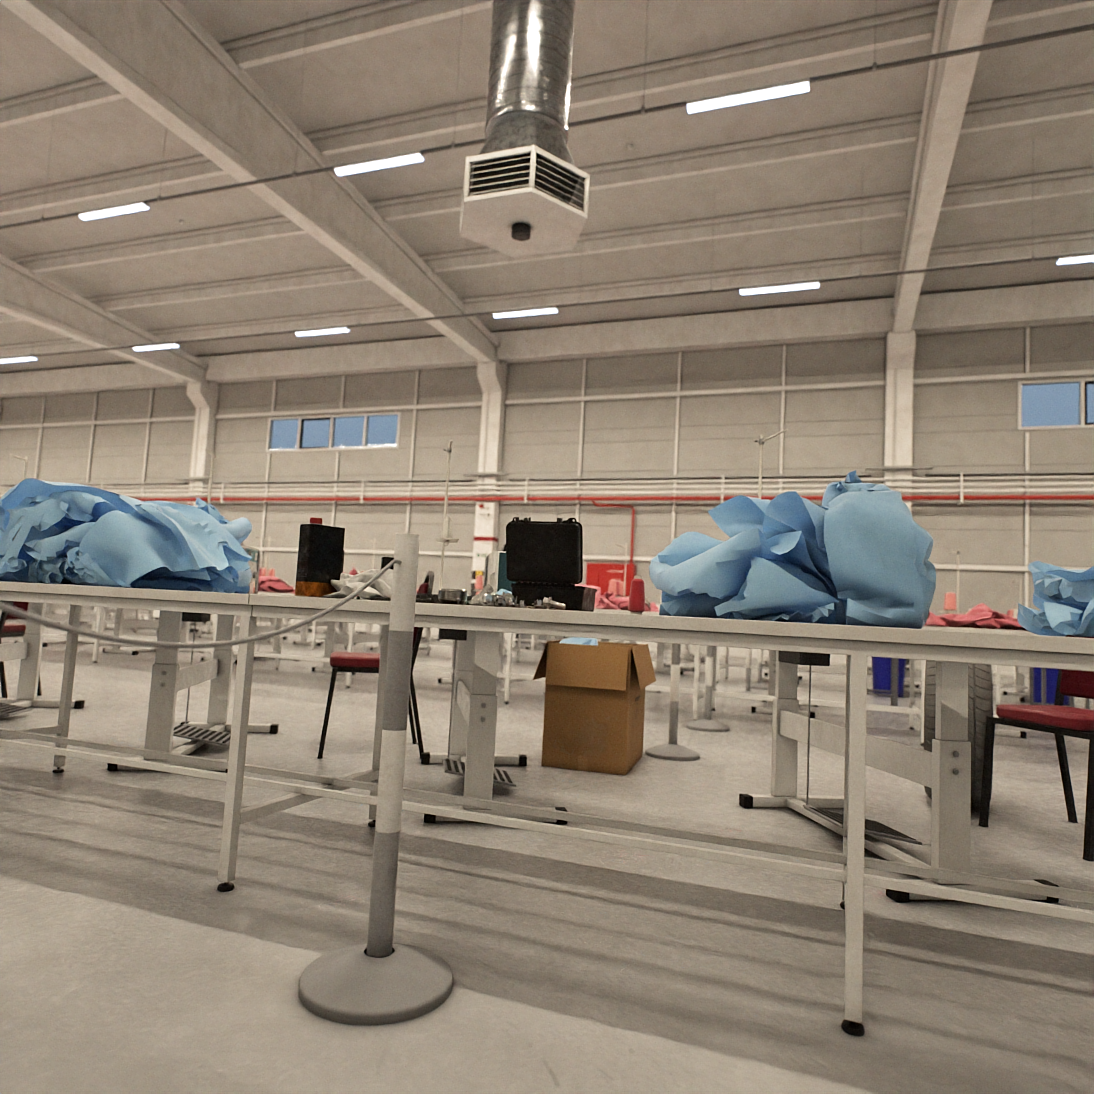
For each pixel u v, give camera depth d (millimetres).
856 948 1475
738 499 2214
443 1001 1495
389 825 1553
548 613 1742
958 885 2220
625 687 3707
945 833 2231
